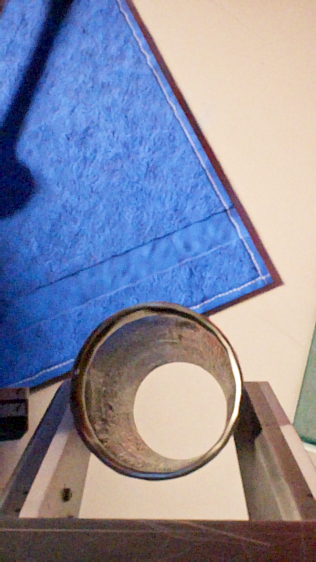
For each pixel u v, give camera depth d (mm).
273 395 109
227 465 265
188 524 54
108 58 353
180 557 50
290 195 313
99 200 317
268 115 333
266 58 348
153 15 368
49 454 85
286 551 51
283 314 289
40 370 284
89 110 339
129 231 308
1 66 357
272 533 53
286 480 77
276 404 105
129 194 317
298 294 293
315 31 353
